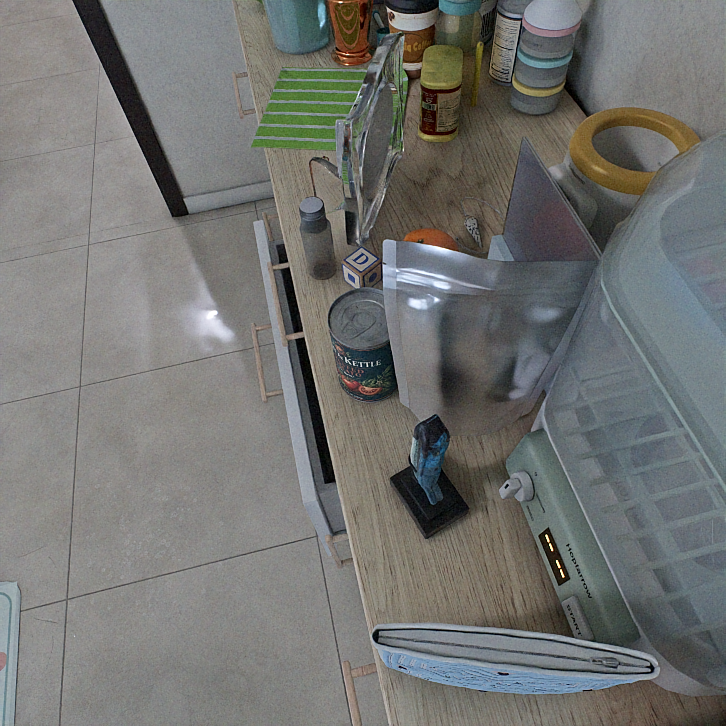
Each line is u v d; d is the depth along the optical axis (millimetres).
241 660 1191
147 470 1446
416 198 711
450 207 698
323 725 1119
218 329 1688
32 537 1366
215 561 1310
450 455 516
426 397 499
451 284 379
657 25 630
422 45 811
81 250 1910
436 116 741
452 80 705
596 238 568
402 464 514
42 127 2330
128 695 1167
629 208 530
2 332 1730
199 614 1247
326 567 1287
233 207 1987
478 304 391
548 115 790
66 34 2761
